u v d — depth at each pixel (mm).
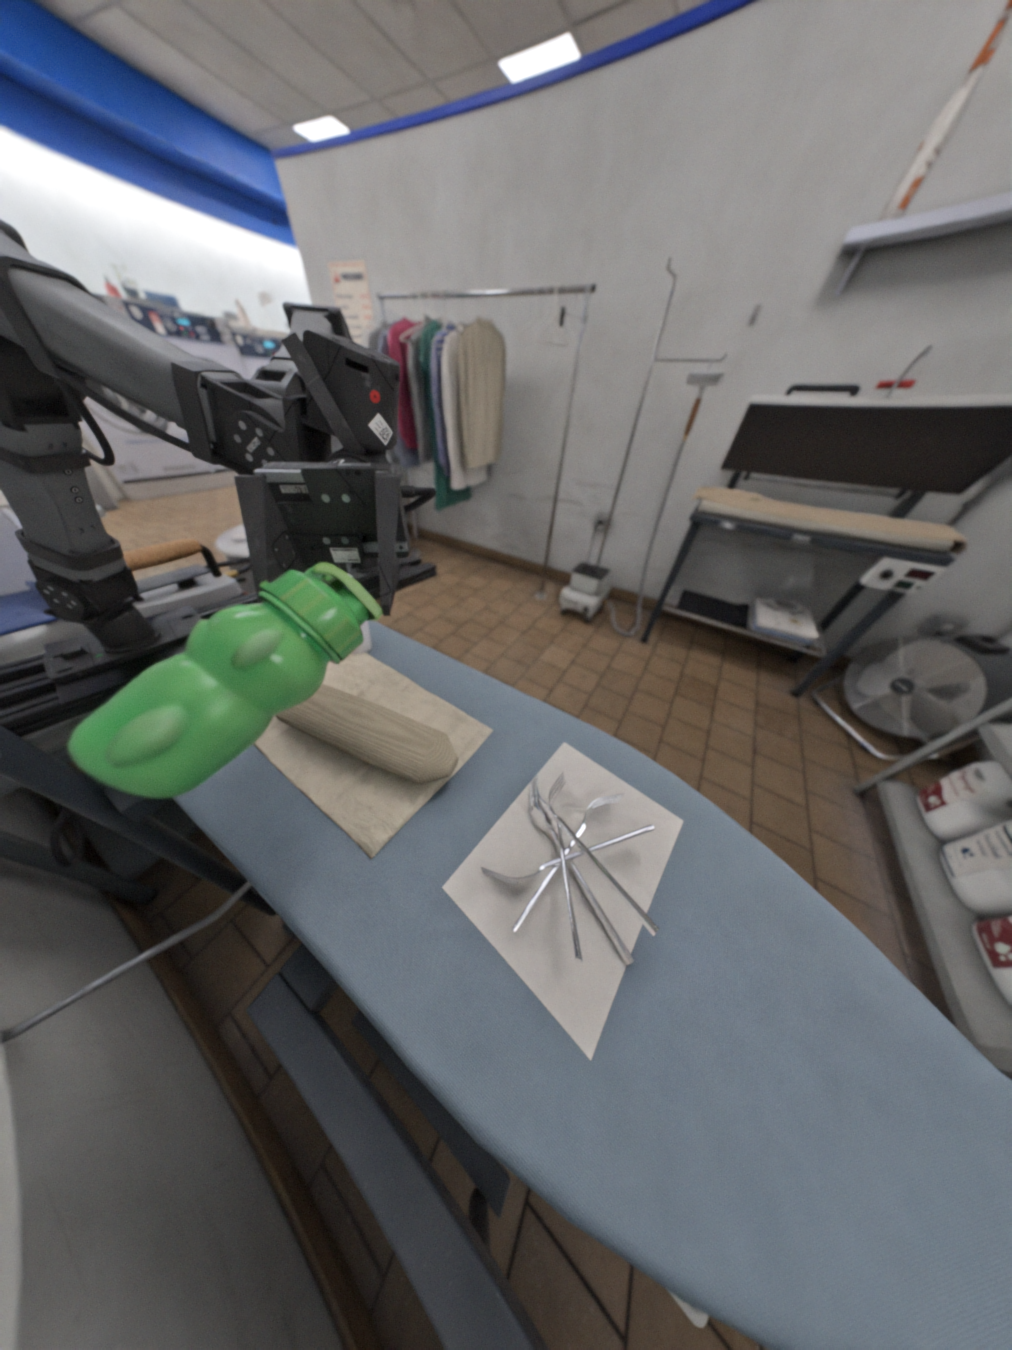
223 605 681
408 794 426
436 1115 606
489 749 485
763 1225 233
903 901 1199
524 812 417
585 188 1666
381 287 2388
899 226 1256
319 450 331
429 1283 277
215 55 2952
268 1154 727
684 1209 234
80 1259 436
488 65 2679
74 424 365
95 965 774
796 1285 223
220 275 5001
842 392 1436
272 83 3095
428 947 318
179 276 4719
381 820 400
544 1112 255
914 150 1274
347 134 2060
